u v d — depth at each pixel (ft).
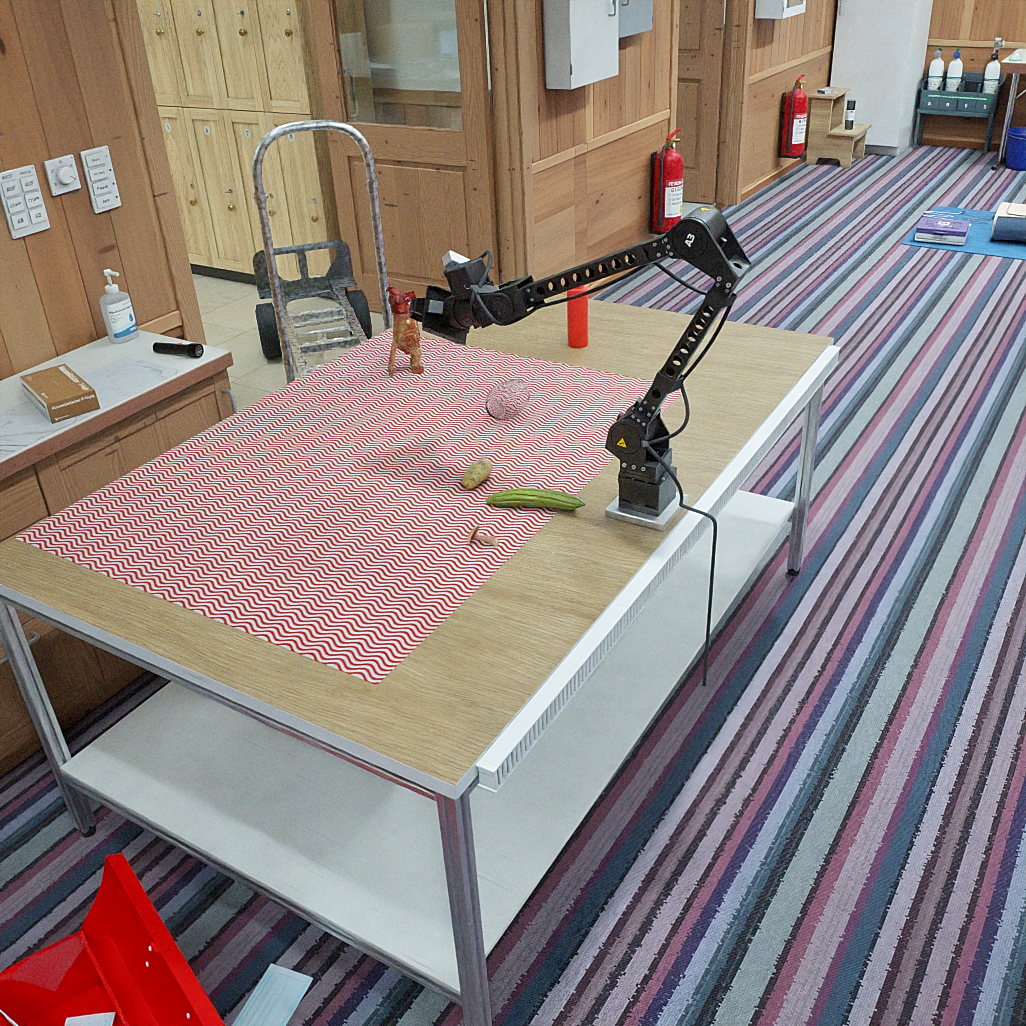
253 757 7.049
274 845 6.368
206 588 5.873
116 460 7.991
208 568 6.053
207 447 7.438
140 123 8.852
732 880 6.864
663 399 5.907
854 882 6.794
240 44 15.849
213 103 16.721
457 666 5.172
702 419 7.447
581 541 6.118
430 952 5.658
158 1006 5.738
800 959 6.319
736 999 6.110
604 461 6.960
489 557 6.011
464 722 4.816
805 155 22.946
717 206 21.553
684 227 5.236
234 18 15.669
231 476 7.034
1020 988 6.054
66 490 7.661
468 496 6.639
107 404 7.764
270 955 6.532
